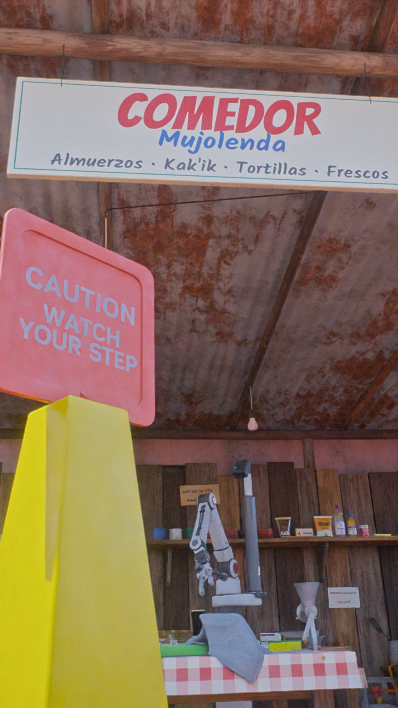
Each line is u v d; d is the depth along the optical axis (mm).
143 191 2658
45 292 862
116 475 783
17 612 696
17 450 4650
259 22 2024
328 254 3051
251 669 1707
